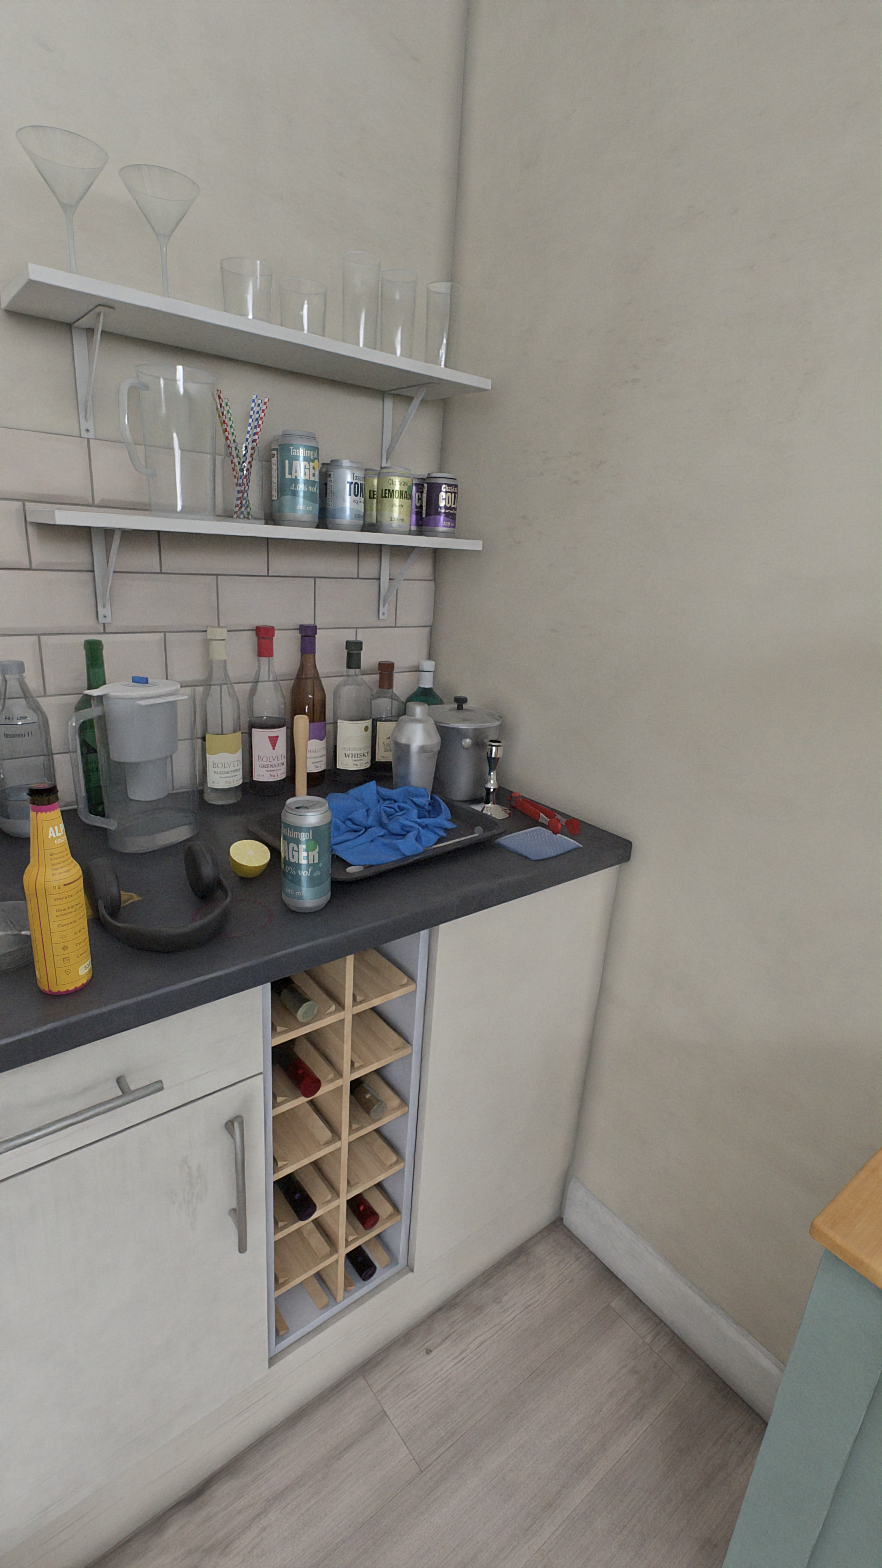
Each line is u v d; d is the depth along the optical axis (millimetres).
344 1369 1268
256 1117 960
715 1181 1263
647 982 1313
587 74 1130
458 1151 1274
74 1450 935
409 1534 1075
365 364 1202
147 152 1071
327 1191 1146
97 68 1008
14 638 1144
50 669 1186
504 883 1105
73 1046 750
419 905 1015
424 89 1290
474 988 1166
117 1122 831
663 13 1024
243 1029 904
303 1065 1018
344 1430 1195
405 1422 1212
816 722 1009
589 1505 1122
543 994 1293
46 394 1081
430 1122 1198
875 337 883
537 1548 1070
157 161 1081
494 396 1386
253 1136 966
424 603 1608
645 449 1151
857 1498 711
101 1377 927
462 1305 1404
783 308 960
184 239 1132
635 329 1133
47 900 735
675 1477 1163
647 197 1084
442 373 1265
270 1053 968
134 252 1097
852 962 1021
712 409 1056
